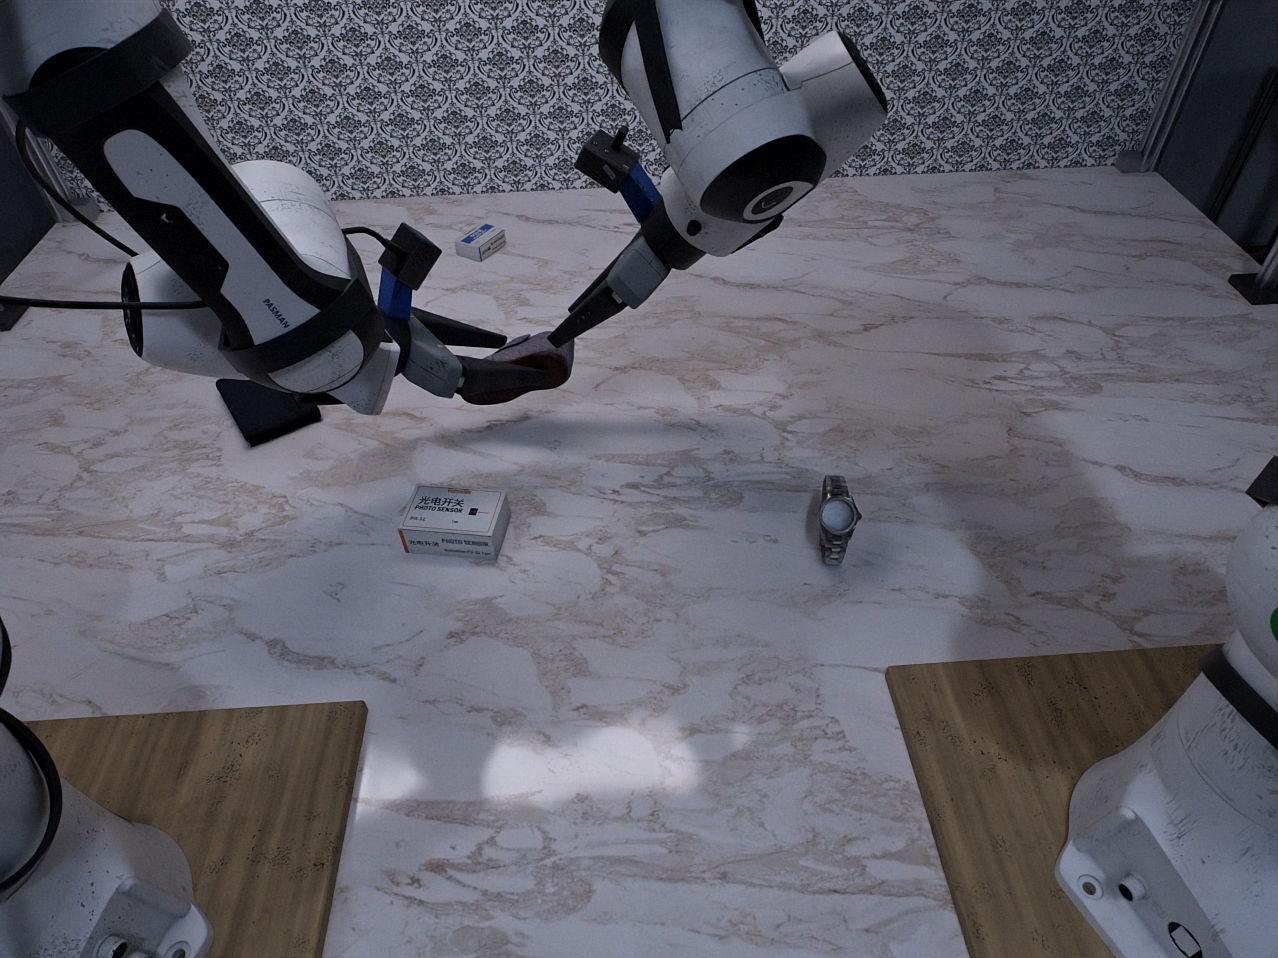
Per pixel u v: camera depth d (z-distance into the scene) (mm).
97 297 1149
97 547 825
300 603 772
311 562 806
